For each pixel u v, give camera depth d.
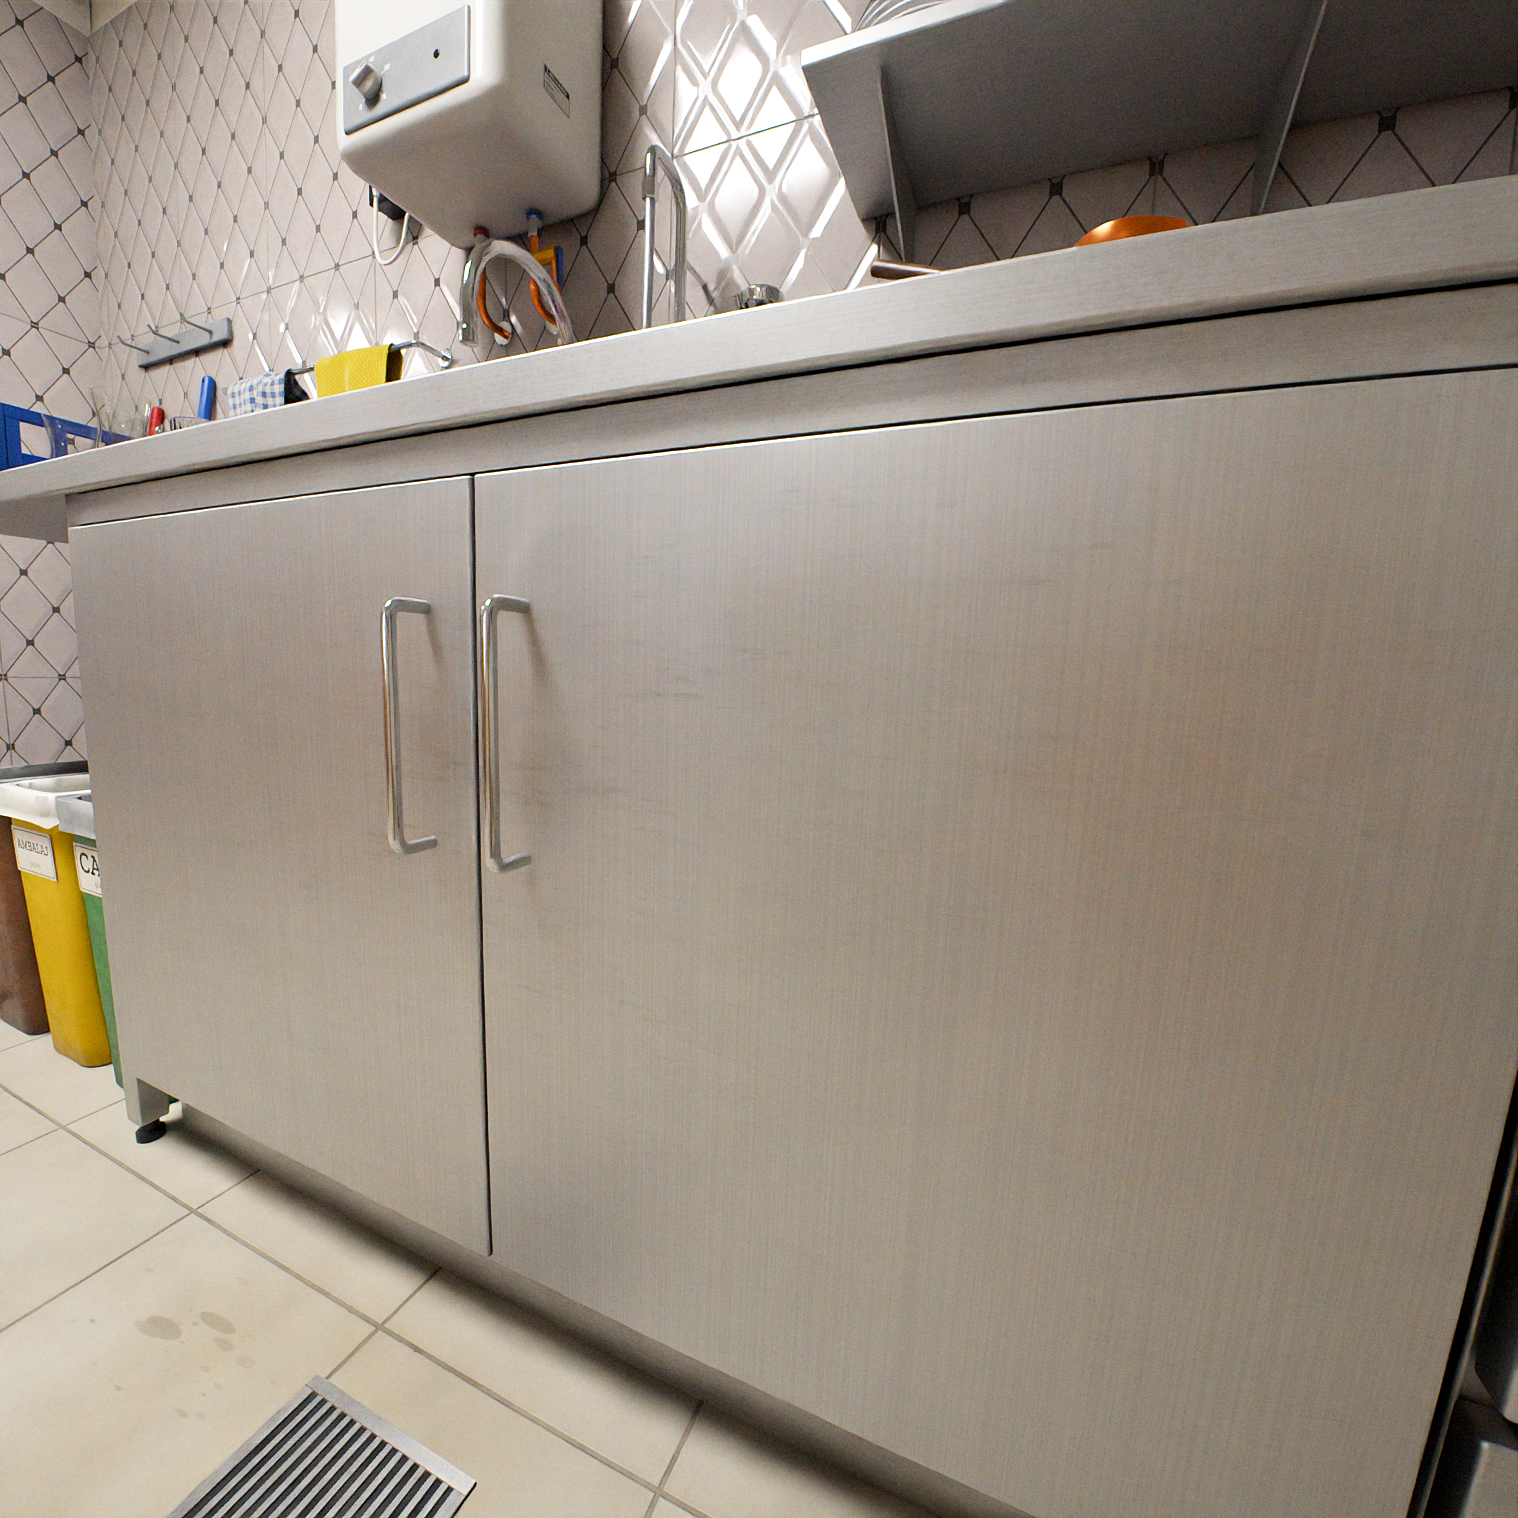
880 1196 0.439
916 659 0.393
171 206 1.565
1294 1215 0.345
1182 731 0.343
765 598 0.426
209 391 1.547
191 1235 0.748
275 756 0.644
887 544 0.392
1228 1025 0.349
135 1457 0.529
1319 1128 0.337
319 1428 0.558
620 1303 0.543
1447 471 0.290
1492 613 0.289
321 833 0.628
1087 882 0.369
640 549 0.458
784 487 0.413
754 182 1.003
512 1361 0.628
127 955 0.808
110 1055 1.055
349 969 0.634
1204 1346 0.369
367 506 0.558
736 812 0.451
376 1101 0.640
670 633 0.456
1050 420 0.351
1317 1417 0.350
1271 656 0.324
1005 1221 0.408
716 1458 0.554
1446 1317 0.322
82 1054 1.038
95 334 1.728
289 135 1.383
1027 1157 0.398
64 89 1.612
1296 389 0.309
